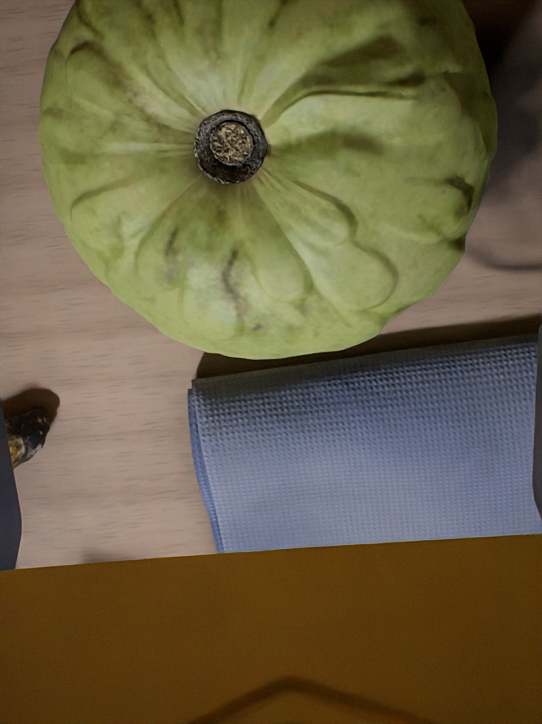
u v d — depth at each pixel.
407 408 0.364
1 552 0.187
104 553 0.398
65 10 0.345
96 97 0.283
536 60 0.345
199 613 0.119
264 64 0.272
